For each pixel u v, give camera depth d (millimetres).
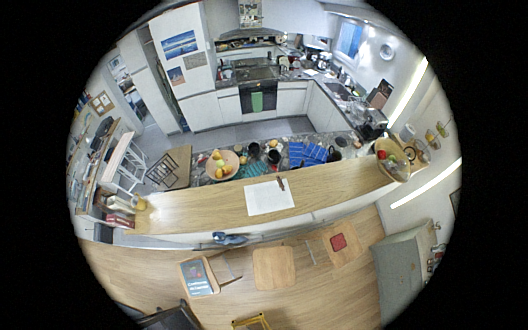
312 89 2157
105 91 1414
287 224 1186
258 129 2608
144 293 1188
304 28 1586
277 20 1448
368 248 1570
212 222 716
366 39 1117
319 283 1413
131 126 2406
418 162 889
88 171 1354
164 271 1437
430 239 717
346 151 1262
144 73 1348
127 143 1602
